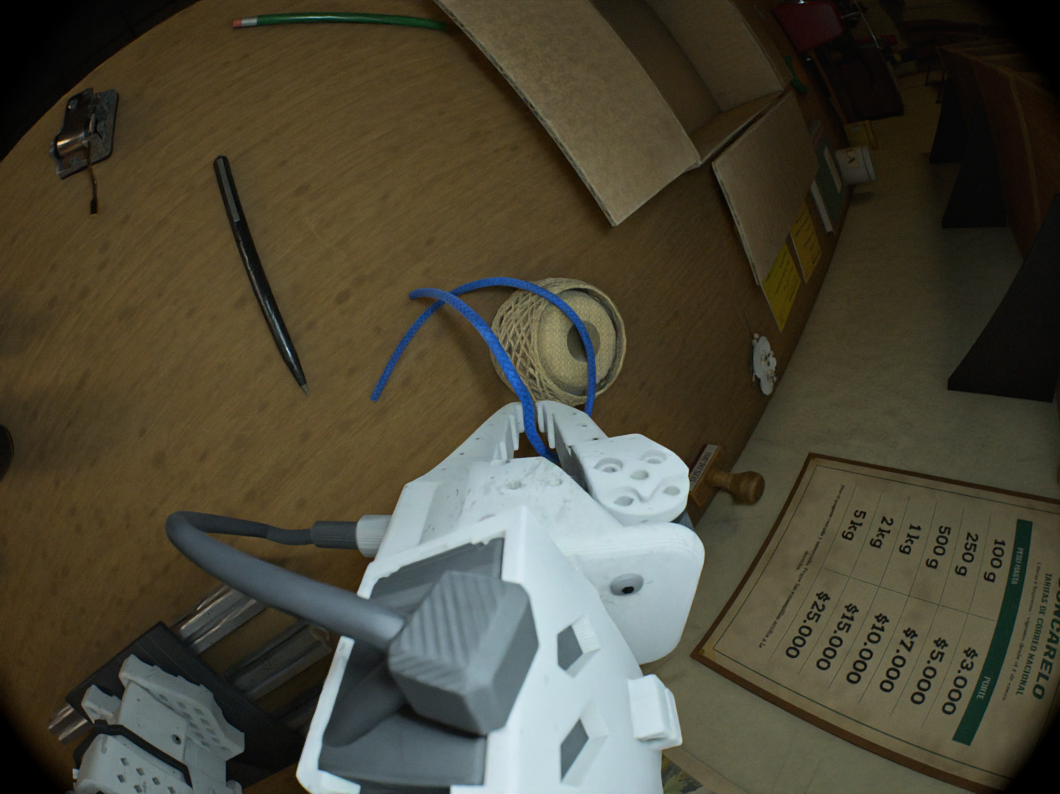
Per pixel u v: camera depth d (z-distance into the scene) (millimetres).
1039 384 159
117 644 129
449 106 212
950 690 112
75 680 101
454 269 230
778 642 236
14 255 81
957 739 82
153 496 151
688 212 331
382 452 220
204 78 129
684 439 351
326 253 191
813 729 169
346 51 171
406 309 218
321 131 177
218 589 167
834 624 215
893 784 96
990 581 135
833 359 411
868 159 524
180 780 75
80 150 93
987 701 83
